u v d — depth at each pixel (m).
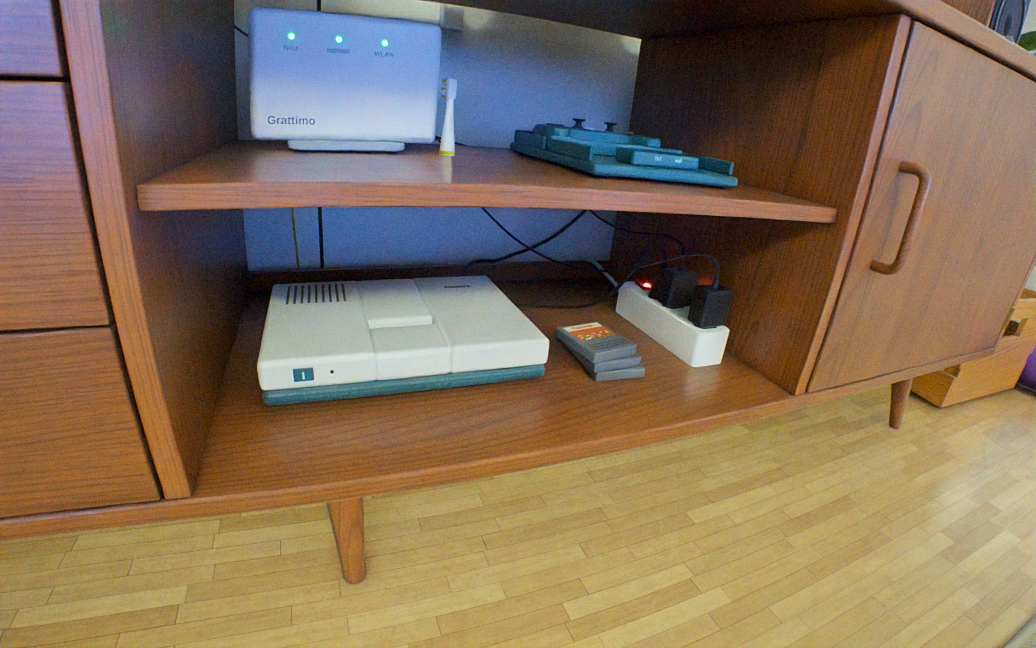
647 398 0.514
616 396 0.513
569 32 0.769
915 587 0.505
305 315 0.500
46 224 0.222
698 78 0.647
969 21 0.414
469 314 0.545
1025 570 0.528
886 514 0.623
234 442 0.378
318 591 0.458
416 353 0.455
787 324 0.547
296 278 0.694
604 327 0.588
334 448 0.390
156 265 0.284
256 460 0.363
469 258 0.862
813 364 0.533
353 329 0.481
